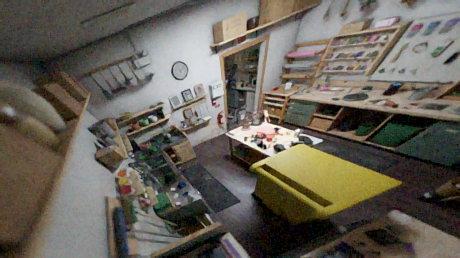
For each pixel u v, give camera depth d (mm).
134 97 2503
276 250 1849
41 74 1680
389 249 1018
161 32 1991
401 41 1877
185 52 2275
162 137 3159
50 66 1846
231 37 2140
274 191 1703
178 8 1874
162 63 2273
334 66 2519
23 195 309
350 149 2565
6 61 1181
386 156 2294
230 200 2539
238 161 3159
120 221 878
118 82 2113
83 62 1931
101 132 1713
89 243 674
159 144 3118
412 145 2028
